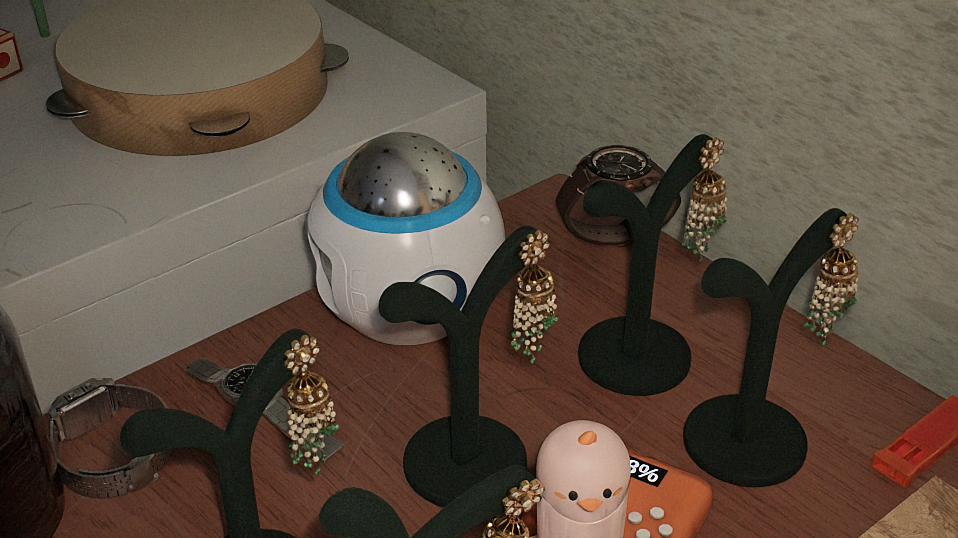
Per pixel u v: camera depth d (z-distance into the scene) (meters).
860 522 0.625
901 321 0.744
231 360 0.734
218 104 0.849
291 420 0.552
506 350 0.738
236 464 0.541
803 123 0.744
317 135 0.887
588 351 0.723
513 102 0.968
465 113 0.934
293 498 0.644
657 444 0.672
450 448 0.660
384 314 0.564
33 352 0.780
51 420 0.658
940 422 0.670
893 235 0.723
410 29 1.044
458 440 0.642
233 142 0.870
